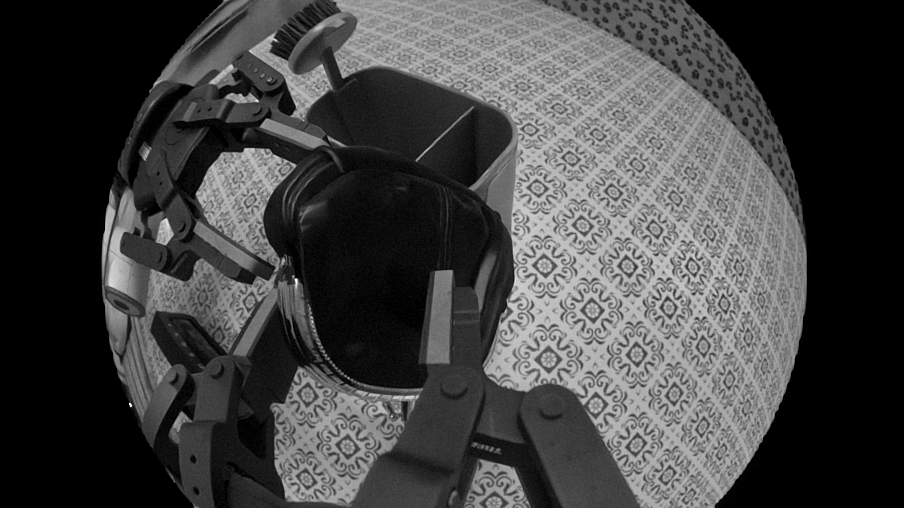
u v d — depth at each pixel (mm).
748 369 292
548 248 376
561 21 577
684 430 282
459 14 598
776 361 281
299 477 294
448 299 86
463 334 81
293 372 93
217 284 389
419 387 108
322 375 84
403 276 101
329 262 84
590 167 414
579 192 401
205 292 386
